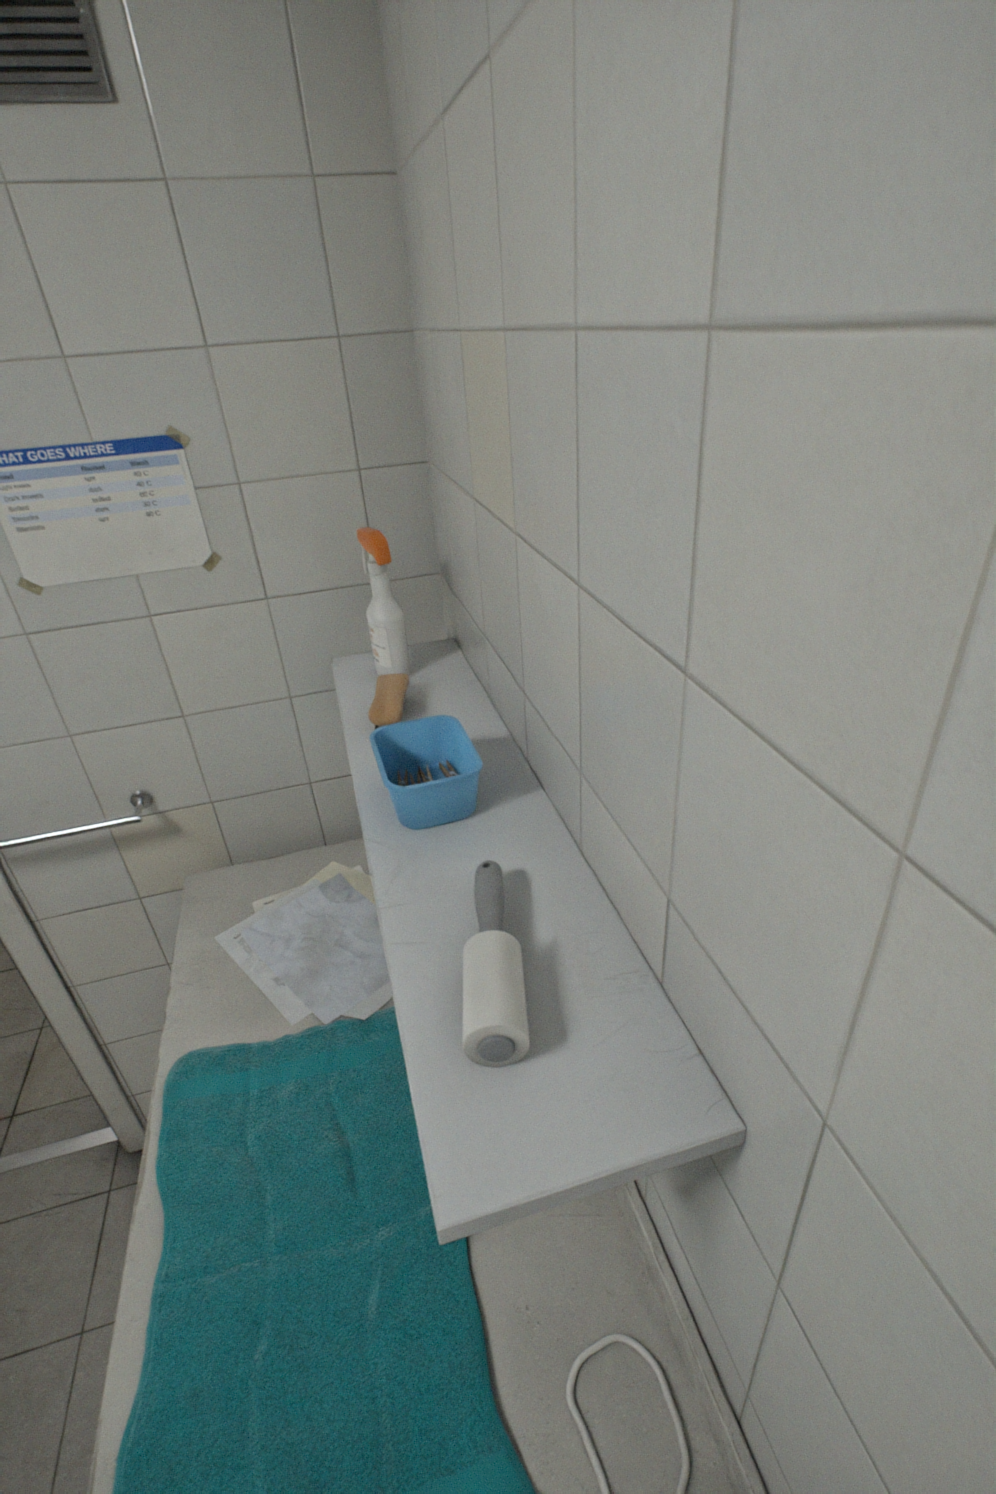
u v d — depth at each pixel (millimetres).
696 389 401
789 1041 440
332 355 1147
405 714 1102
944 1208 332
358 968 1221
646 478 480
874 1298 403
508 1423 710
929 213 244
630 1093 549
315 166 1029
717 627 429
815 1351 485
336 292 1108
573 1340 763
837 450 306
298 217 1051
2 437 1084
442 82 751
